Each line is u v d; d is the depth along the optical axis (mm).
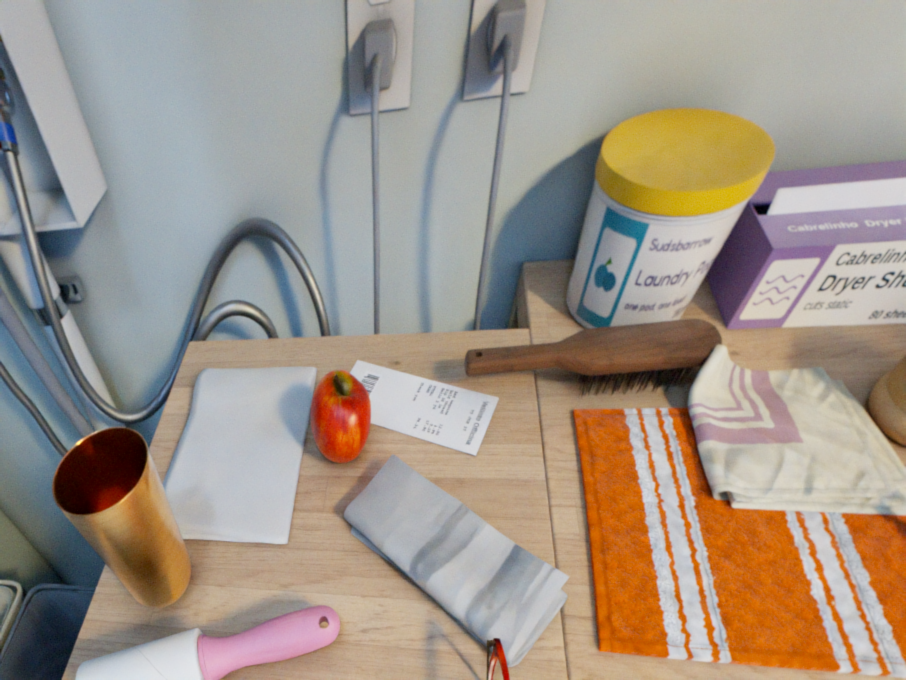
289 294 624
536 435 430
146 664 322
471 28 417
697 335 406
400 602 373
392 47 418
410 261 571
